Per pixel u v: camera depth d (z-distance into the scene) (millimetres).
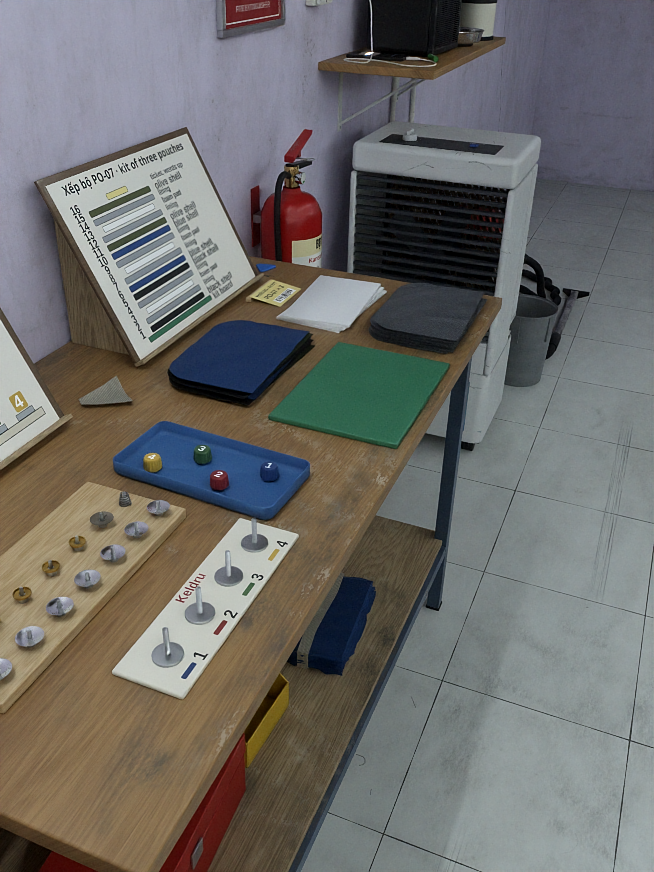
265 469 1088
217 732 763
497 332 2423
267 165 2028
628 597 2106
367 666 1609
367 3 2391
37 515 1033
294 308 1565
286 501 1057
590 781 1650
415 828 1557
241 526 1012
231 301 1623
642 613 2058
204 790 728
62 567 930
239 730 778
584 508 2425
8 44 1190
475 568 2190
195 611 882
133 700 792
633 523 2369
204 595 908
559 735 1743
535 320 2900
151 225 1468
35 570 925
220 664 832
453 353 1446
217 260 1608
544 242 4460
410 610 1755
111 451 1160
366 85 2524
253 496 1071
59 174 1310
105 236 1366
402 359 1402
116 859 658
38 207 1319
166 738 756
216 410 1262
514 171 2161
